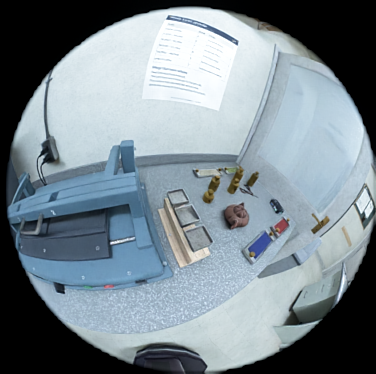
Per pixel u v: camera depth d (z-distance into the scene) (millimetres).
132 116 367
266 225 425
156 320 131
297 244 490
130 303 149
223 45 195
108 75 182
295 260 551
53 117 135
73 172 351
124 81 239
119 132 387
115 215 220
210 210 432
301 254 526
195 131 554
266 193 621
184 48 197
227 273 261
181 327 470
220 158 758
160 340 301
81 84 137
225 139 676
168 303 177
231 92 438
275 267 733
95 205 136
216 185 490
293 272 931
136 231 191
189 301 189
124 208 240
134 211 193
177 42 162
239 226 371
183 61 253
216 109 494
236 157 825
